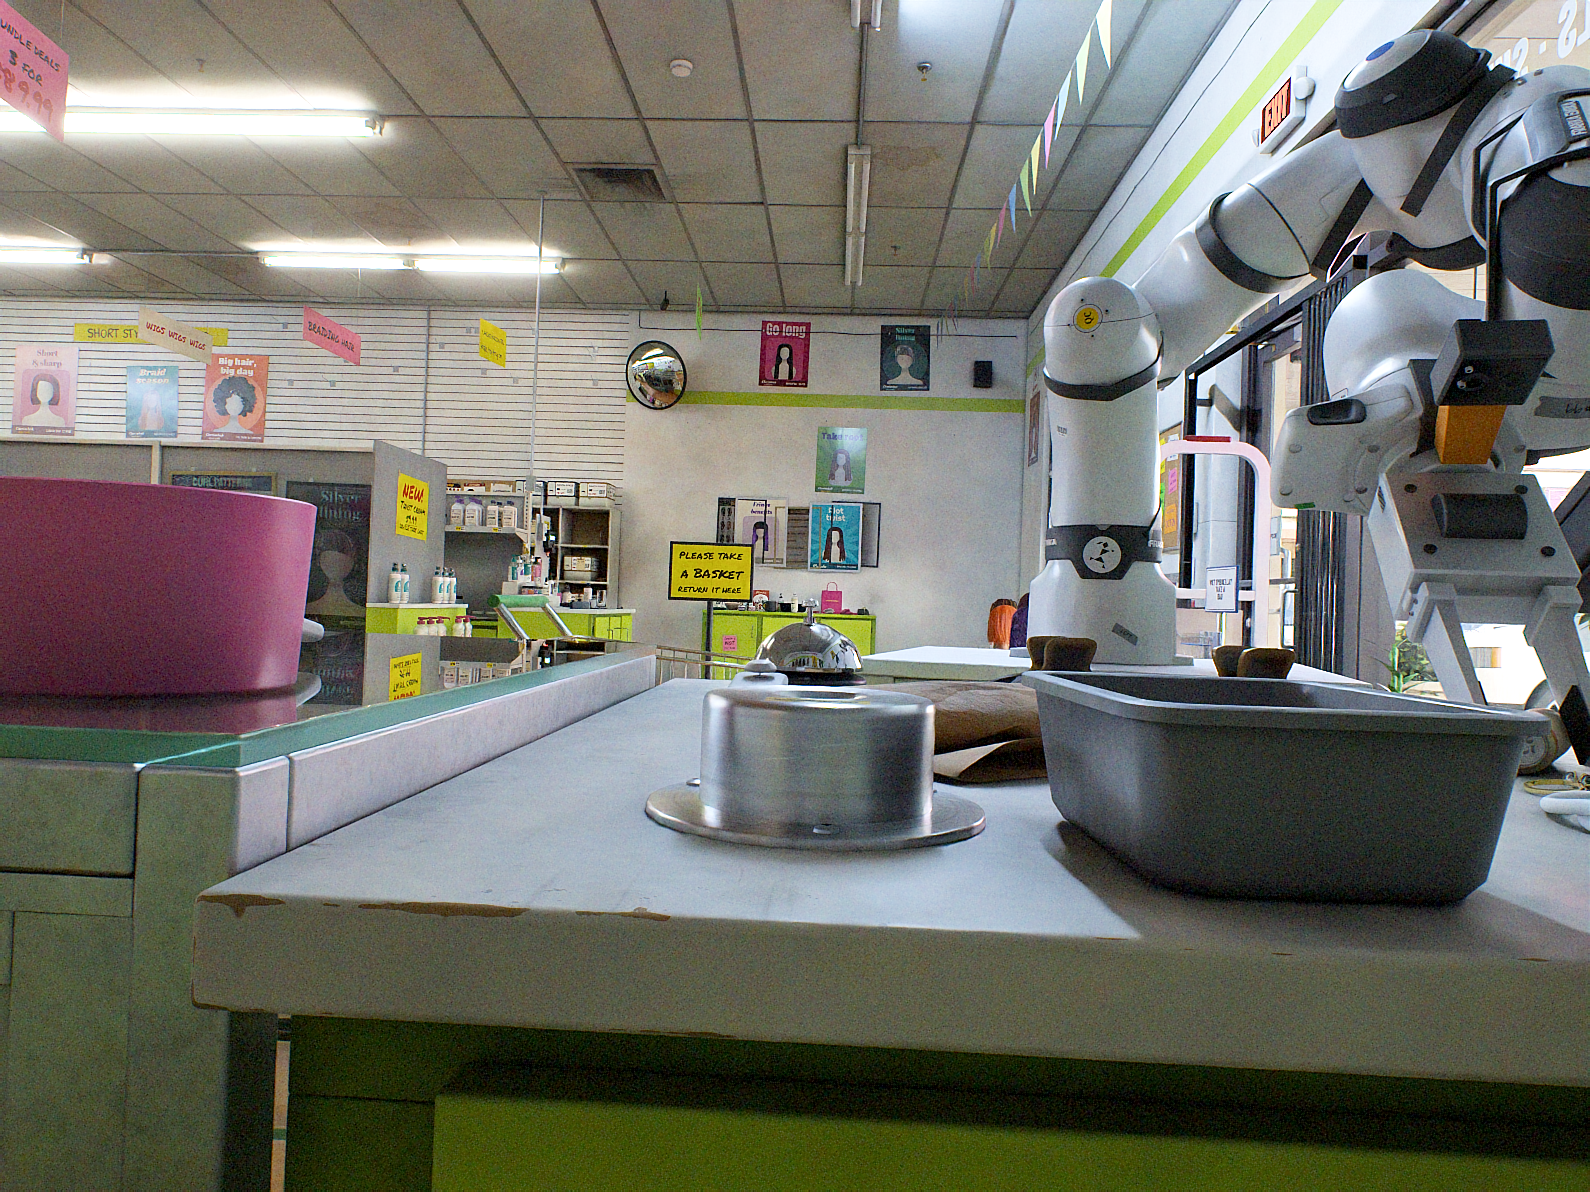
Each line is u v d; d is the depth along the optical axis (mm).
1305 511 3372
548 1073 247
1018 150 6074
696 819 293
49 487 284
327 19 4942
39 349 10024
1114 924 219
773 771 294
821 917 216
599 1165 233
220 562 306
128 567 291
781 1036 212
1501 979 205
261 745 248
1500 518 544
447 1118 235
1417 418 597
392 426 9849
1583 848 312
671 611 9693
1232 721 228
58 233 8159
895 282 8654
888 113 5699
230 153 6536
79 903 241
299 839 267
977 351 9600
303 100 5773
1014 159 6191
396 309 9880
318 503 5023
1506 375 538
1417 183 910
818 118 5784
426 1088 256
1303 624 3357
